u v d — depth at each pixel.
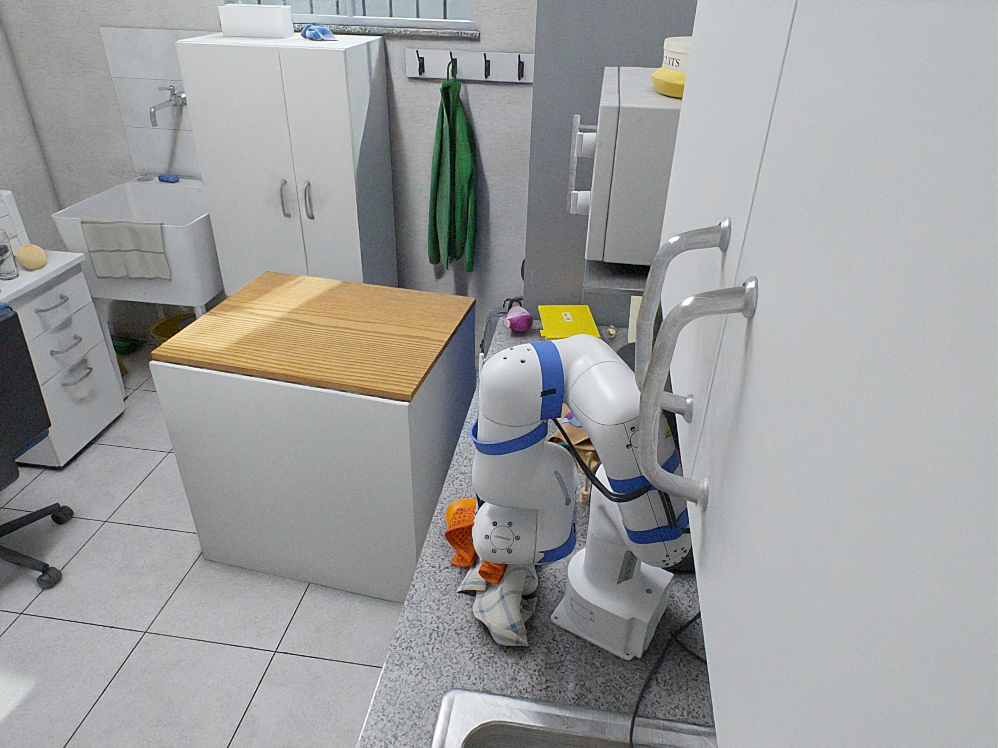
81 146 3.083
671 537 0.760
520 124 2.755
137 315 3.519
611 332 1.777
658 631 1.003
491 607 0.997
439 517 1.196
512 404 0.734
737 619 0.307
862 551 0.187
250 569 2.255
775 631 0.254
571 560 1.016
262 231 2.649
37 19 2.821
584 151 1.126
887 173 0.195
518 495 0.796
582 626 0.984
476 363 3.358
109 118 2.995
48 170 3.166
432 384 1.918
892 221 0.189
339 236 2.613
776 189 0.314
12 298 2.301
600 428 0.687
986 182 0.145
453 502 1.162
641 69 1.397
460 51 2.630
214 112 2.436
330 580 2.178
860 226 0.211
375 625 2.079
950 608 0.143
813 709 0.211
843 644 0.194
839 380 0.216
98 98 2.956
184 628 2.052
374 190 2.722
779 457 0.270
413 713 0.884
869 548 0.183
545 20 1.496
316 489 1.979
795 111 0.295
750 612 0.288
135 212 3.056
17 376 1.933
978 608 0.134
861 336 0.202
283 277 2.350
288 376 1.813
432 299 2.229
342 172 2.481
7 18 2.837
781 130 0.315
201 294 2.720
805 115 0.280
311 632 2.051
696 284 0.515
